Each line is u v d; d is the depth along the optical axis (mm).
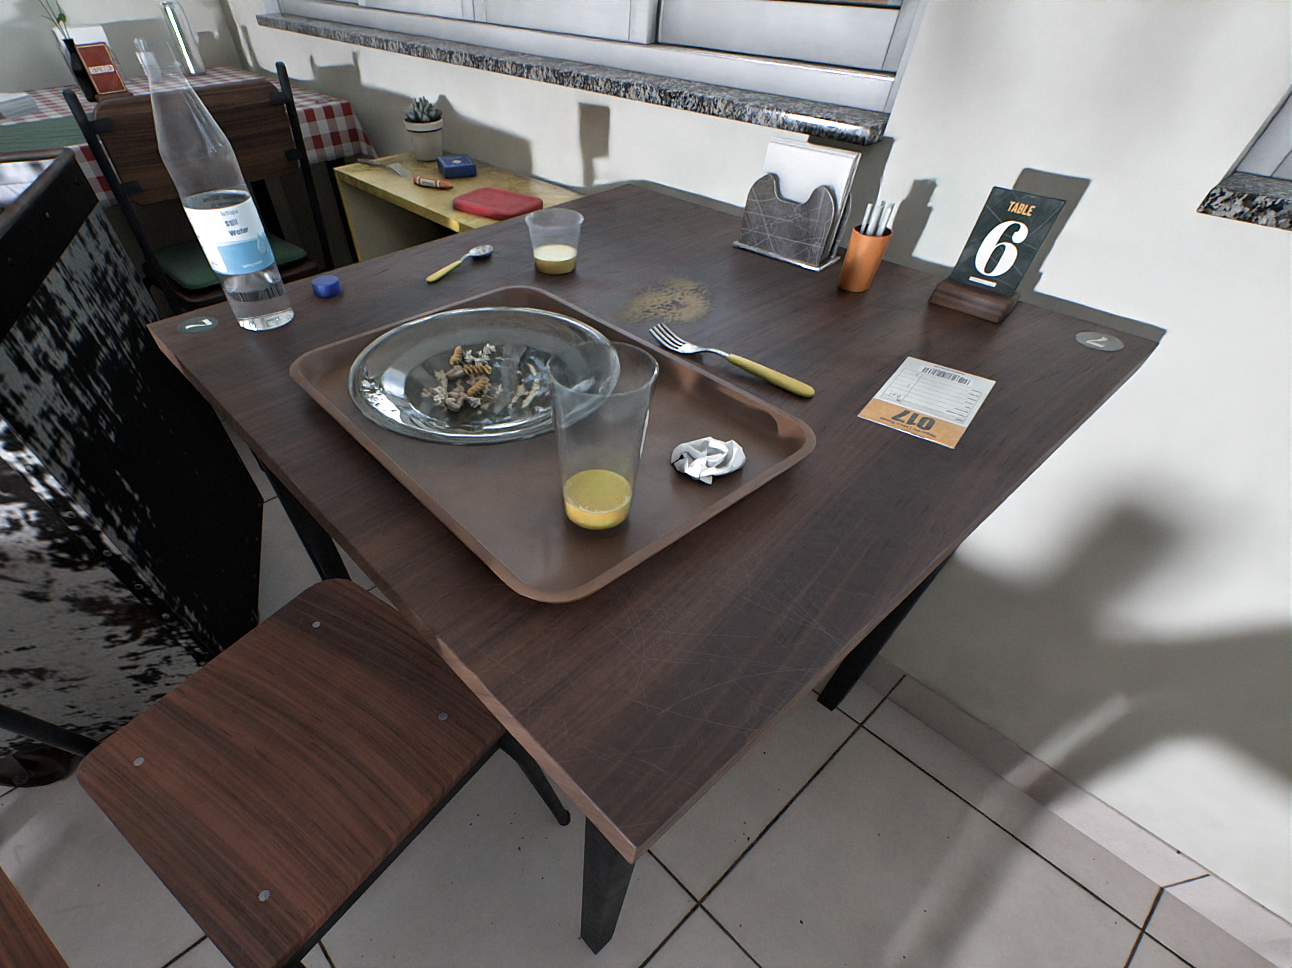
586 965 898
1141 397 659
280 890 545
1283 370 570
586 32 964
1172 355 622
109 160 1183
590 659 347
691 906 949
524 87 1064
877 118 708
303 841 574
